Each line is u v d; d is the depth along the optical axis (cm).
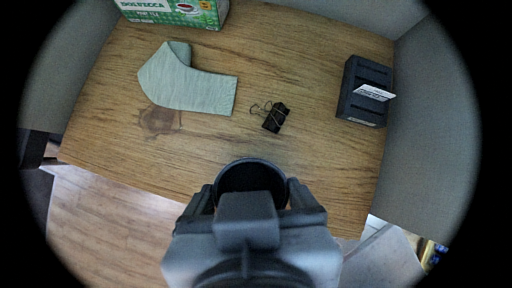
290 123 31.2
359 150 30.8
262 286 5.8
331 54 33.1
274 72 32.3
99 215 112.2
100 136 30.2
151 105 31.1
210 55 32.5
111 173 29.4
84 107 30.8
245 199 10.5
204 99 30.6
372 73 29.6
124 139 30.2
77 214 111.6
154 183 29.4
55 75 24.9
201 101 30.6
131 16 31.3
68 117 30.3
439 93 21.4
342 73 32.6
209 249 9.0
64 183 114.1
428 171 20.6
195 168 29.9
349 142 31.0
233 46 32.8
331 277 8.0
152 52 32.4
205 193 18.1
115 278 106.3
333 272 7.9
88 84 31.4
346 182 30.1
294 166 30.3
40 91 23.0
